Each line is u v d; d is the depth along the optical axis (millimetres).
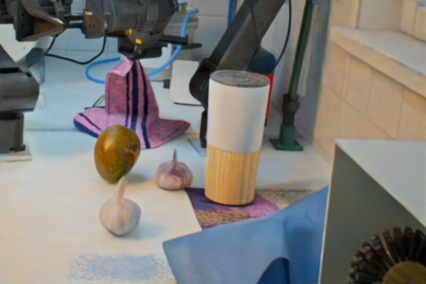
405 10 1310
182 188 1250
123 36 1417
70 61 2031
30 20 1117
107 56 2104
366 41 1219
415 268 624
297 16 1611
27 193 1189
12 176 1250
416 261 627
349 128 1326
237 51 1388
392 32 1314
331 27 1344
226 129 1165
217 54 1405
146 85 1534
